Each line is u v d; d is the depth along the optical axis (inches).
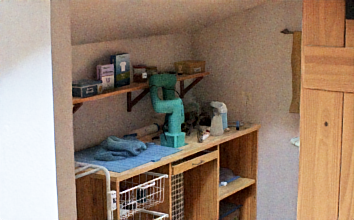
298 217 74.95
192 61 203.34
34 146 97.38
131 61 187.00
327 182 72.55
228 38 204.19
